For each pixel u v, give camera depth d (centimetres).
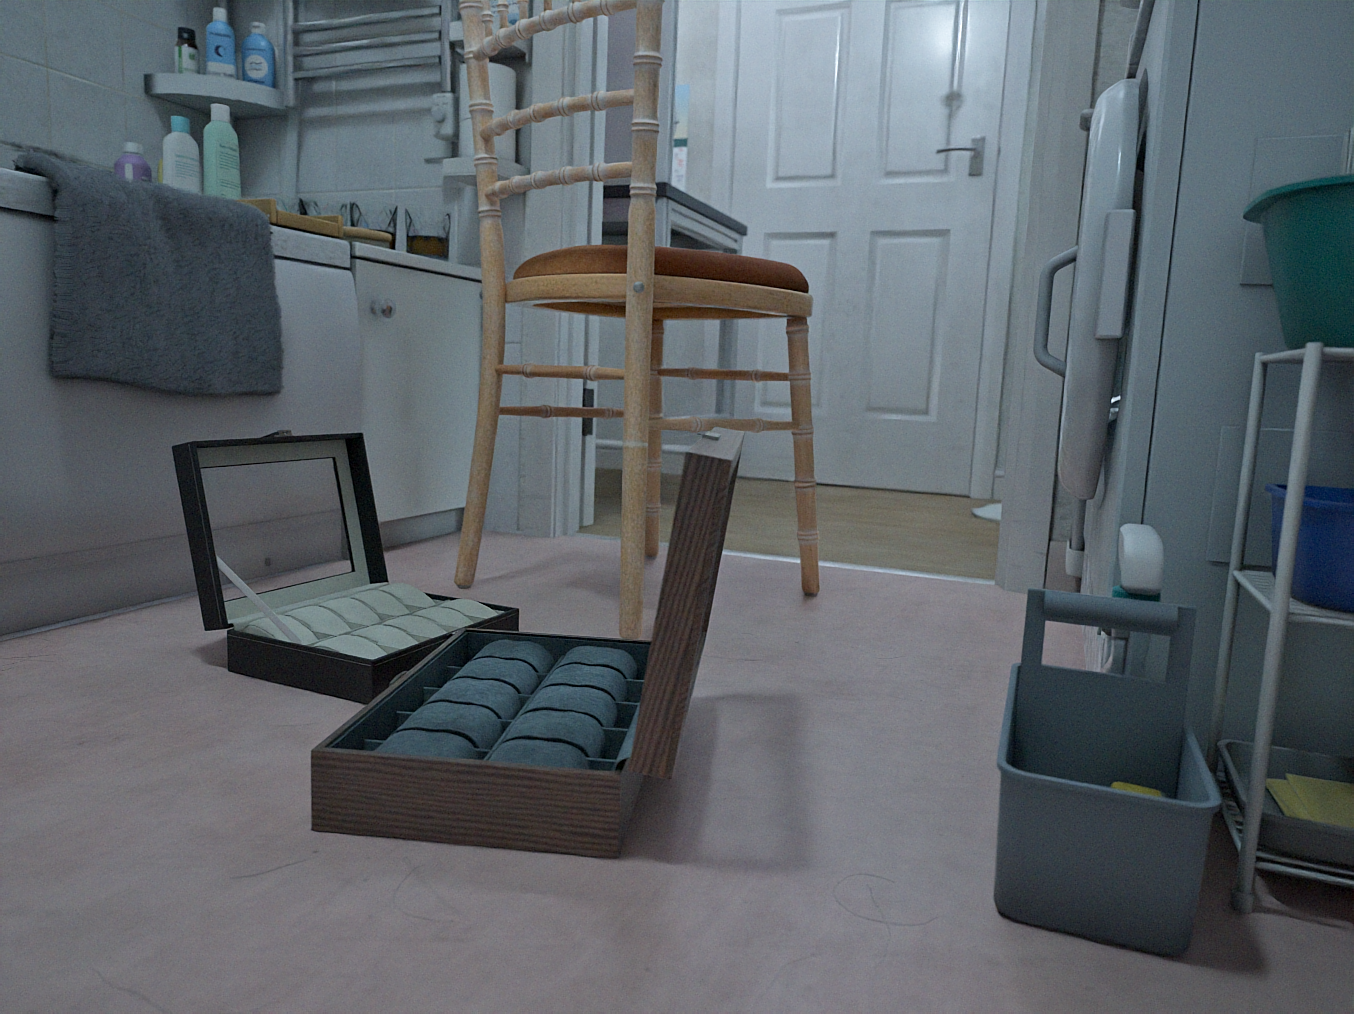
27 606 109.6
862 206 289.1
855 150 288.1
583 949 54.1
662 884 61.4
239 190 146.8
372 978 50.8
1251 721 75.9
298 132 201.5
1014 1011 50.3
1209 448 74.9
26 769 74.4
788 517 228.7
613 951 54.1
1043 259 147.4
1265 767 59.6
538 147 178.4
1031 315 149.2
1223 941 57.5
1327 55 69.2
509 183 124.4
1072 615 66.0
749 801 74.0
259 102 193.4
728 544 188.1
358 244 150.7
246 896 58.1
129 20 185.4
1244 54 71.2
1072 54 142.5
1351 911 61.5
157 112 192.7
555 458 186.1
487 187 132.7
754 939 55.8
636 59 108.9
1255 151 71.5
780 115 296.1
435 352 172.4
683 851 65.8
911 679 106.4
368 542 121.5
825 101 290.2
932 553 187.4
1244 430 73.8
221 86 189.3
